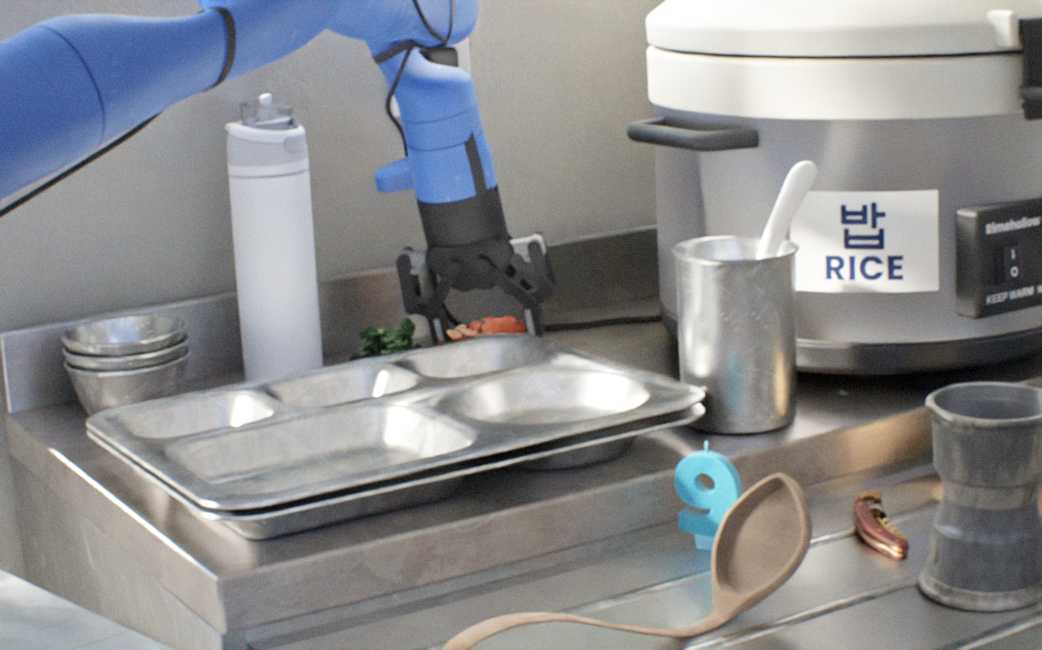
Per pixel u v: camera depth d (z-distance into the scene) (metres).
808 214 1.526
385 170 1.687
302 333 1.647
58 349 1.639
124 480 1.412
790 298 1.443
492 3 1.843
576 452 1.376
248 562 1.221
